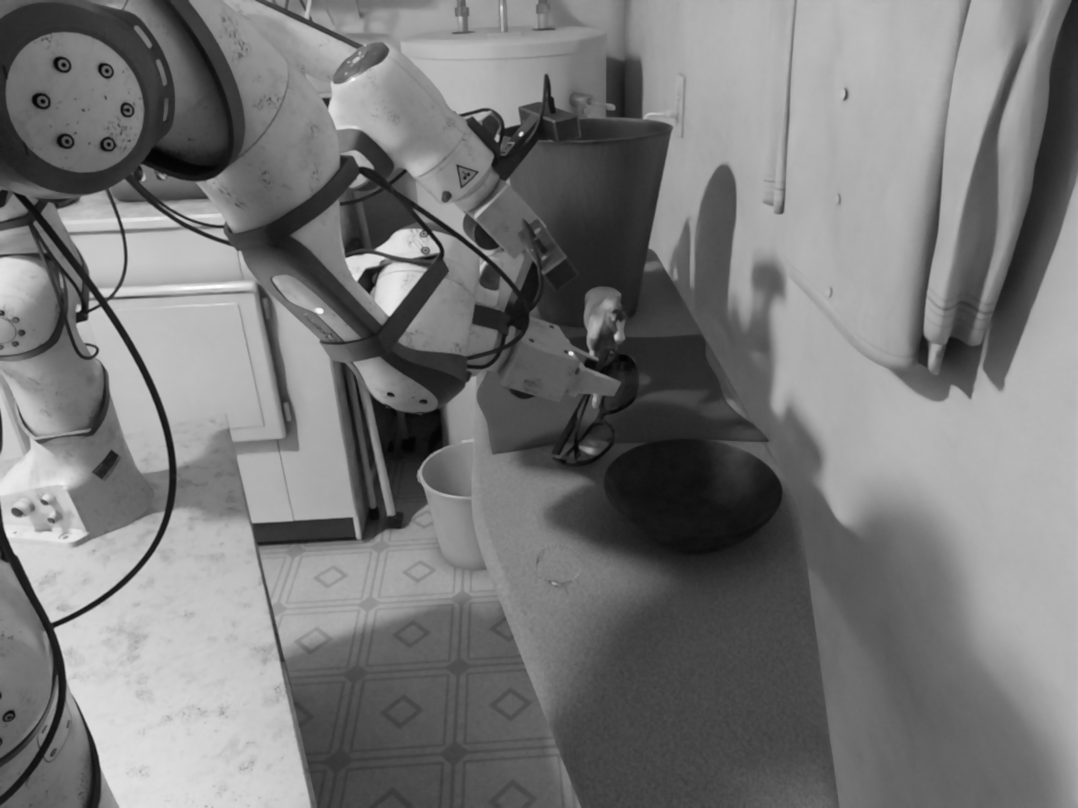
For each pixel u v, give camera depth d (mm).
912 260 646
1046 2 494
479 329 869
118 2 487
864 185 720
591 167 1206
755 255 1235
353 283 654
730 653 699
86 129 417
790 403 1114
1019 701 627
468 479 2268
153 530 1162
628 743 621
